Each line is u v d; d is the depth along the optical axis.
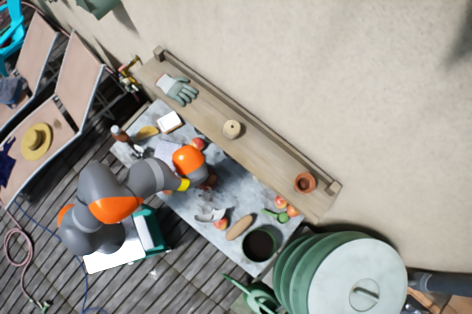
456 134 0.556
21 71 2.478
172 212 2.494
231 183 1.696
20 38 2.645
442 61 0.453
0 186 2.191
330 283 1.096
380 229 1.336
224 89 1.353
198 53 1.223
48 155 2.258
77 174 2.579
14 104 2.402
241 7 0.777
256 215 1.653
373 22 0.516
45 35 2.232
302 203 1.272
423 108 0.590
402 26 0.468
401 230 1.166
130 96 2.755
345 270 1.107
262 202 1.672
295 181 1.211
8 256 2.296
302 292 1.173
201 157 1.213
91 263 1.525
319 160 1.248
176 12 1.043
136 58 1.855
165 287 2.329
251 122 1.336
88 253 1.189
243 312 2.257
